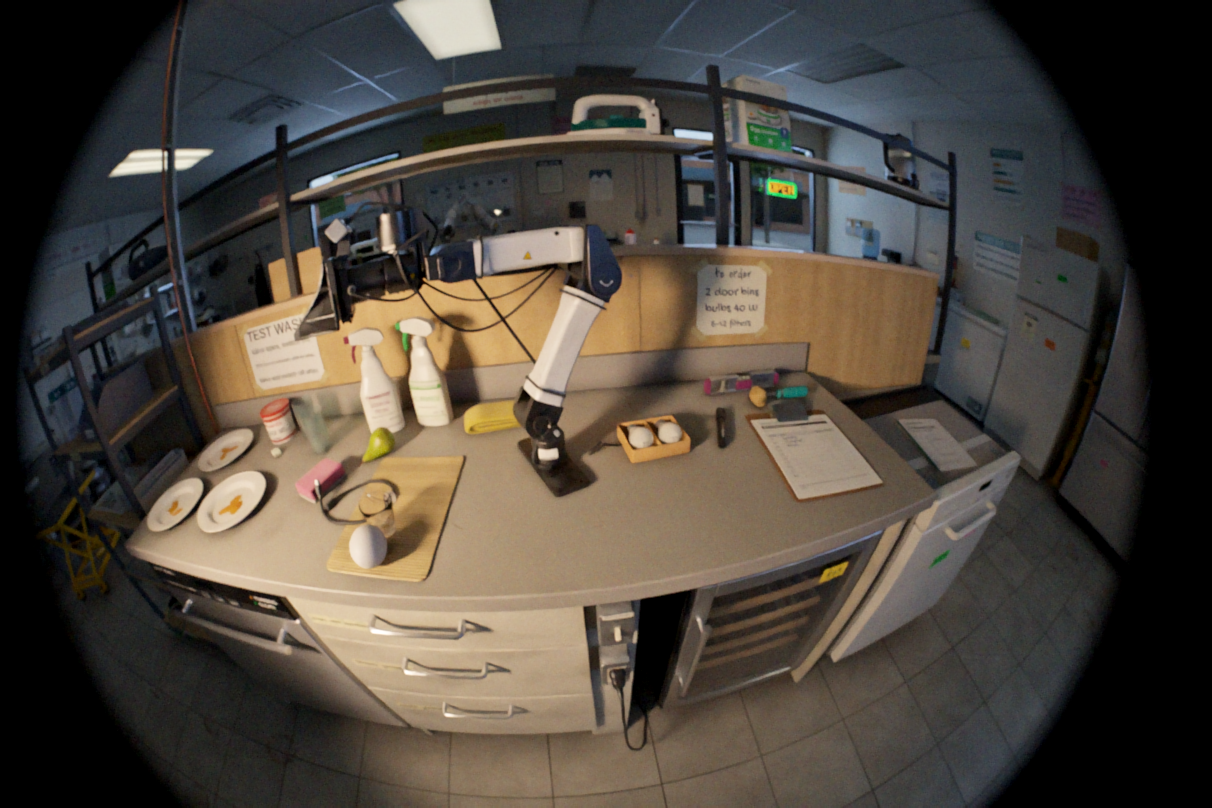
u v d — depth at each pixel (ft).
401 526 2.119
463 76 9.106
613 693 2.672
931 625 3.368
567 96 12.991
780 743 2.757
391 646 2.046
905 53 4.180
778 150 3.062
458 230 15.243
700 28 6.213
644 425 2.898
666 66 9.312
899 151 3.149
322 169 12.863
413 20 4.863
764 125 2.976
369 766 2.564
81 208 3.218
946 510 2.147
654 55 8.415
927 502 1.912
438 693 2.402
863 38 4.404
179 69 1.368
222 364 3.041
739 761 2.691
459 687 2.344
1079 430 3.697
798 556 1.852
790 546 1.832
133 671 2.054
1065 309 3.572
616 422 3.067
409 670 2.026
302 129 9.122
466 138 13.461
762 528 1.981
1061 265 3.417
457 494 2.400
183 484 2.239
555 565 1.892
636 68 9.656
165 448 3.335
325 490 2.357
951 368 8.405
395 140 12.983
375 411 2.946
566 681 2.359
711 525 2.054
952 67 3.613
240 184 11.968
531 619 1.948
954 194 3.113
